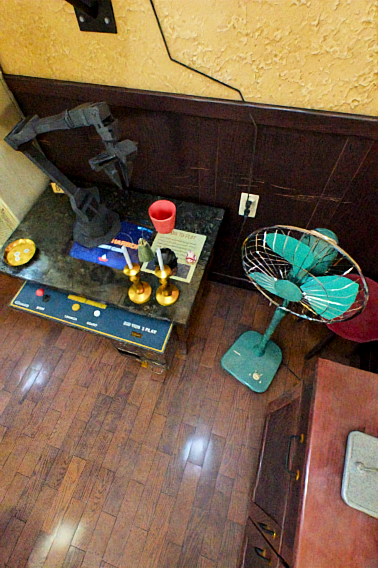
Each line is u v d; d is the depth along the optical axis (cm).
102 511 128.2
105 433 143.3
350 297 68.9
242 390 148.9
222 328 165.8
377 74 72.7
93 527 125.7
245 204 117.6
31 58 98.0
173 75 88.2
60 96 104.4
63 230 124.8
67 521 127.3
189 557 119.0
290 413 96.6
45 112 114.0
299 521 60.0
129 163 86.3
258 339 156.7
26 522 128.1
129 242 123.9
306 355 152.4
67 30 87.0
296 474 71.5
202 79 86.5
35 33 90.7
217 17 73.3
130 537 123.3
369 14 64.5
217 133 98.3
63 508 129.6
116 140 78.4
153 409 147.2
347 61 72.4
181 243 117.3
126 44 85.1
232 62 80.4
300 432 78.1
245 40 75.4
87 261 116.0
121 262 119.4
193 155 109.0
